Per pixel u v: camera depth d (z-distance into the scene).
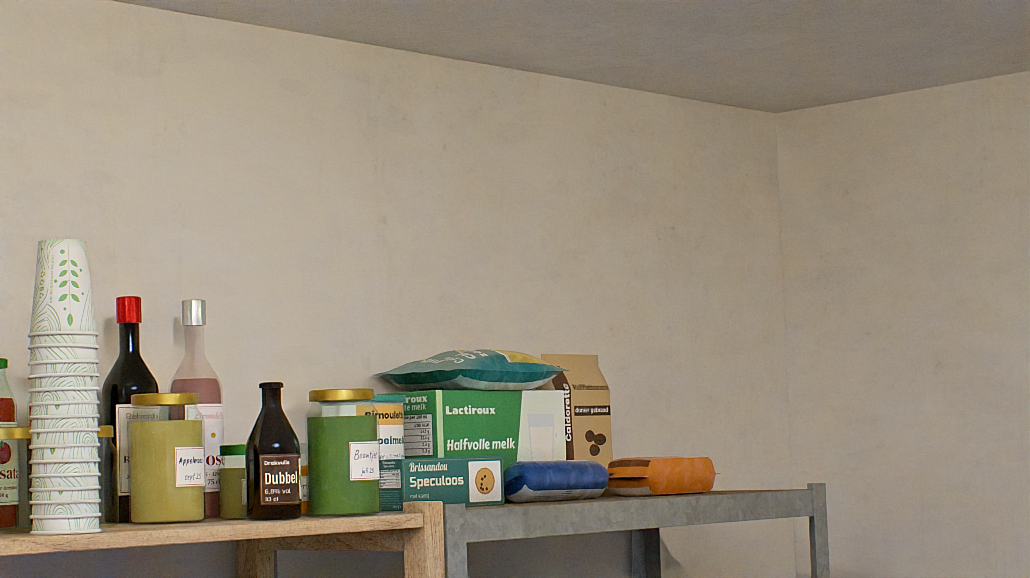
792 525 3.956
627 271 3.649
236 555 2.948
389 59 3.255
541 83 3.519
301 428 3.058
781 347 3.976
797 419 3.964
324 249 3.121
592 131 3.609
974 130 3.723
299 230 3.086
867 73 3.627
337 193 3.149
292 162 3.087
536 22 3.106
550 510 2.854
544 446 3.202
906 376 3.801
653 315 3.693
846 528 3.879
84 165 2.808
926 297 3.778
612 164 3.642
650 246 3.703
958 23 3.219
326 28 3.098
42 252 2.337
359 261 3.172
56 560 2.724
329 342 3.113
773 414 3.939
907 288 3.807
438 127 3.324
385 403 2.969
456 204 3.341
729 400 3.840
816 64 3.525
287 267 3.063
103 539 2.304
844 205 3.908
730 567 3.801
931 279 3.772
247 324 2.998
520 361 3.160
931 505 3.755
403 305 3.234
